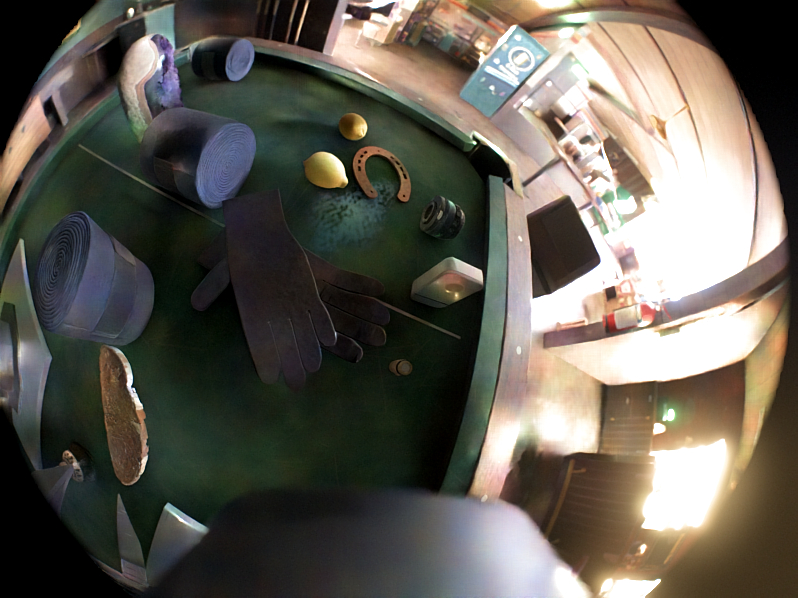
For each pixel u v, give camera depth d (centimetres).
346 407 22.7
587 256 66.0
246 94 30.8
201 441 14.5
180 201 20.9
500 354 29.5
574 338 133.9
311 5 70.6
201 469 13.1
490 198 42.2
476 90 272.2
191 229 20.9
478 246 40.7
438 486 20.0
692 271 224.6
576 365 175.1
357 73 41.9
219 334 19.5
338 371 23.7
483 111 303.0
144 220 17.8
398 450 23.0
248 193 25.6
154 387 13.9
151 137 11.8
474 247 40.0
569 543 58.9
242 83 31.4
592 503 74.9
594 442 170.9
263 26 80.5
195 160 14.4
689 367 83.1
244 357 20.0
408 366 23.2
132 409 10.7
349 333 23.9
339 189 31.8
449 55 569.2
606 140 589.7
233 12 61.8
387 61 252.2
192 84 25.7
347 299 25.3
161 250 18.4
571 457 128.8
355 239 30.1
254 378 19.7
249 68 31.1
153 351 15.1
